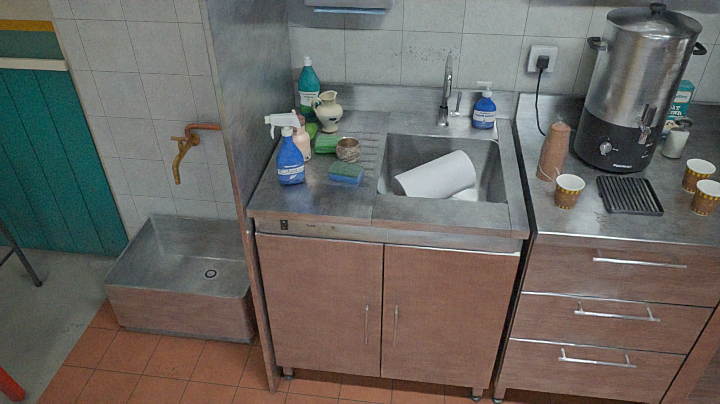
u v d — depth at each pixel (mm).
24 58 2073
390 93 1935
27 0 1932
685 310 1568
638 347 1689
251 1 1456
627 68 1452
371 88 1933
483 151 1851
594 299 1590
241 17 1389
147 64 2020
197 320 2176
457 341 1788
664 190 1578
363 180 1633
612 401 2023
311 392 2069
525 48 1790
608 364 1693
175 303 2129
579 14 1701
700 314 1569
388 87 1922
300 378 2119
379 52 1868
